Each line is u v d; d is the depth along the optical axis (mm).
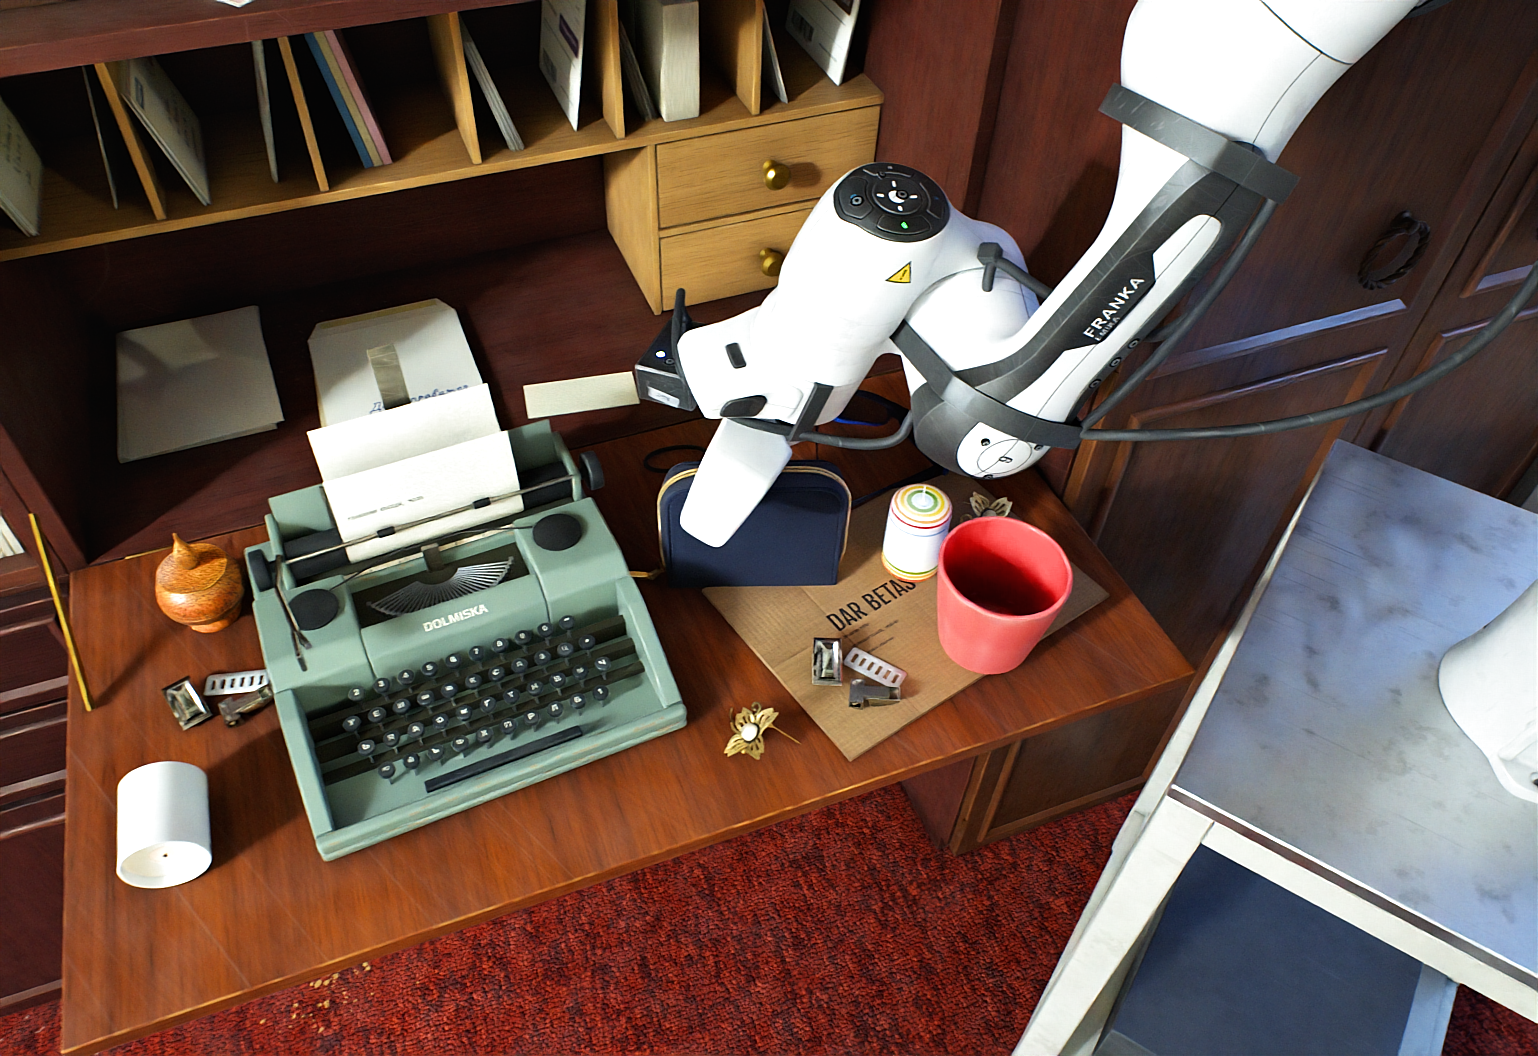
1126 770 1606
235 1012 1507
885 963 1557
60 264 1195
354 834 816
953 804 1554
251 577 941
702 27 1224
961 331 709
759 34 1090
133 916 804
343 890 818
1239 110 578
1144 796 1533
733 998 1523
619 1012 1510
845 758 895
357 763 864
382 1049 1477
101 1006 762
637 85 1119
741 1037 1490
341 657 870
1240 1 557
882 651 960
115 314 1254
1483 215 985
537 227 1363
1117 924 991
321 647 868
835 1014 1510
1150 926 1412
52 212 1021
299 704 866
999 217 1069
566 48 1113
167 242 1218
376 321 1260
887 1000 1523
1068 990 1112
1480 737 857
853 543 1043
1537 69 868
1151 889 930
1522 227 1017
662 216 1192
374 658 876
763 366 775
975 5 984
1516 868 794
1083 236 954
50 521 979
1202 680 1463
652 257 1224
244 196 1041
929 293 735
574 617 943
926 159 1133
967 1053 1478
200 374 1191
